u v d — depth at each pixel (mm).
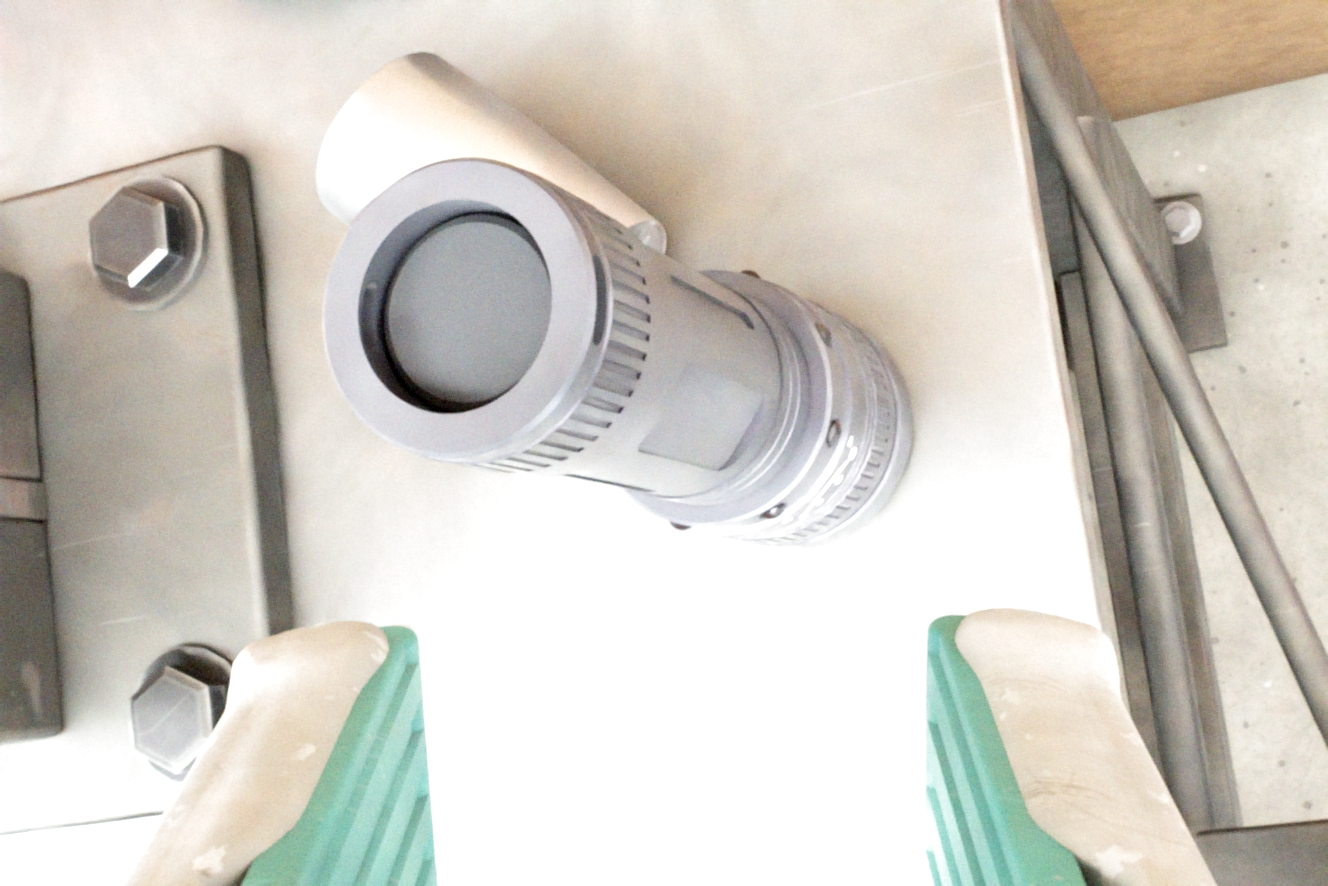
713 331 207
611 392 181
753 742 282
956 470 275
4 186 342
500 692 298
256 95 325
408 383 184
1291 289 1079
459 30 312
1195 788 654
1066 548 269
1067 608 268
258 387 313
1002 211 277
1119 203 812
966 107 280
